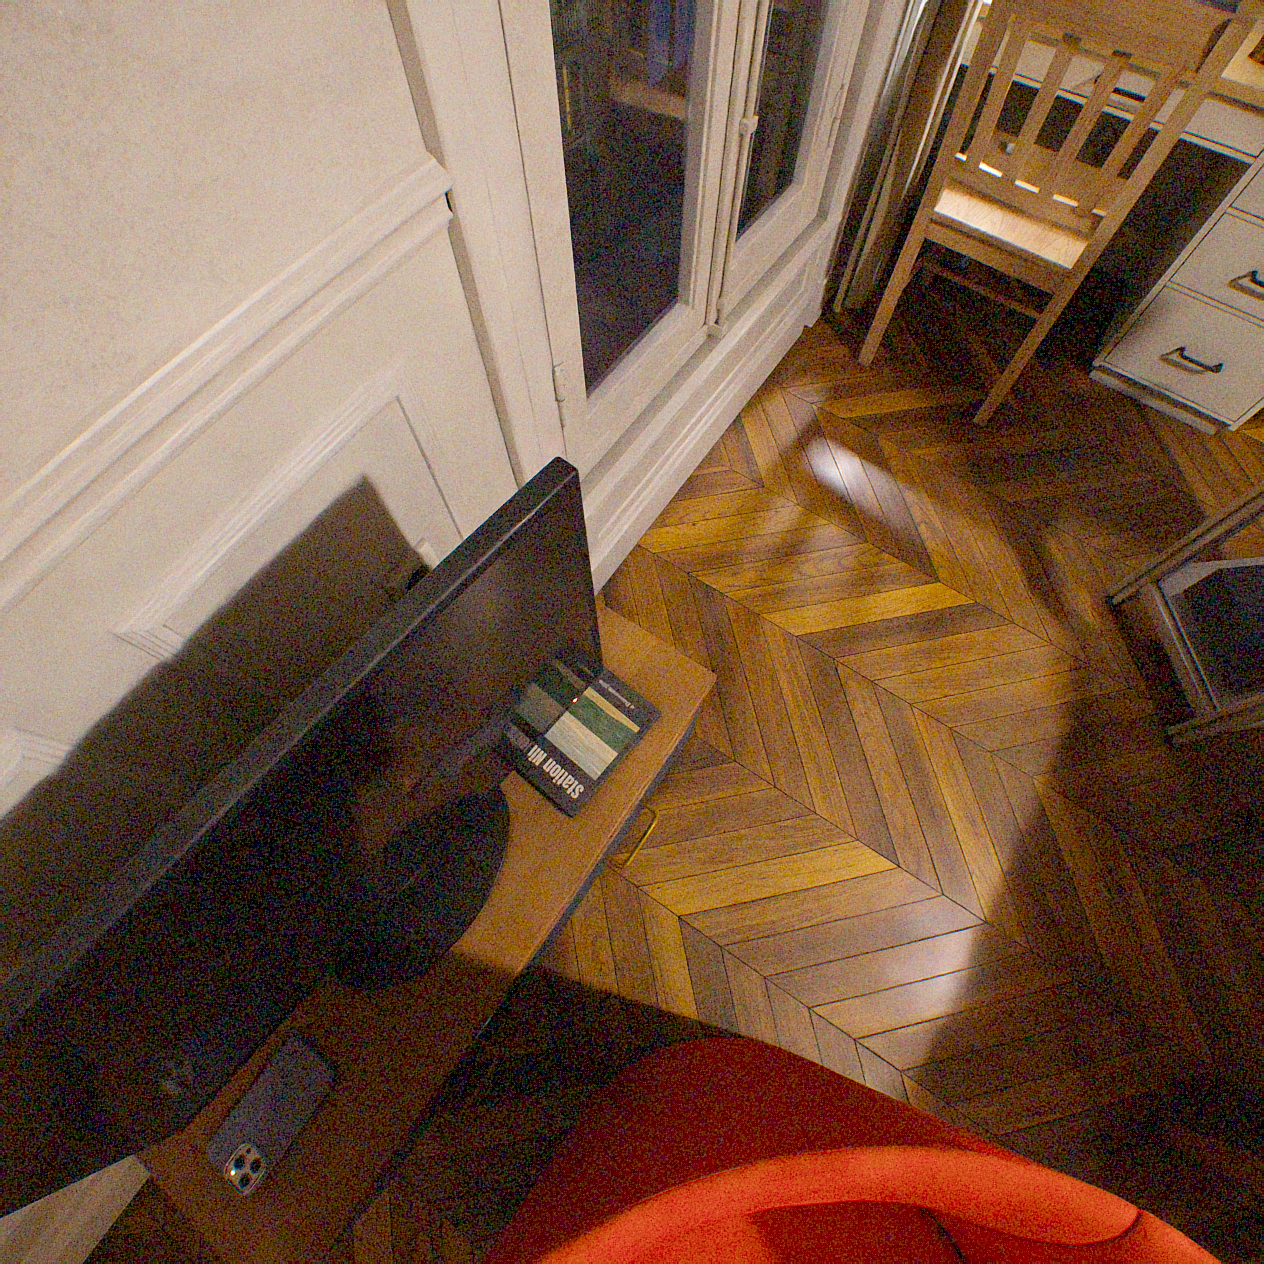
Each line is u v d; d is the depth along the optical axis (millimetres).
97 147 332
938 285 1935
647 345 1183
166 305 410
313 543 648
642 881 1252
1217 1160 914
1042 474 1632
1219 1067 1082
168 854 364
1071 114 1708
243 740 719
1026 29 1023
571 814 837
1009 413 1717
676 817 1301
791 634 1460
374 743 475
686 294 1203
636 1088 790
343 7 398
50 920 589
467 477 834
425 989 767
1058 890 1219
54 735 503
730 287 1327
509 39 553
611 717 890
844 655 1436
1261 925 1177
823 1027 1137
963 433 1690
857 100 1284
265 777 388
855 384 1766
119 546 472
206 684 618
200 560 535
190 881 387
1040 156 1476
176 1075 547
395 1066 732
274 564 616
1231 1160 892
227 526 543
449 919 790
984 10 1248
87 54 307
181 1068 547
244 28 359
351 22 408
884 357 1808
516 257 674
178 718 615
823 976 1173
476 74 506
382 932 783
